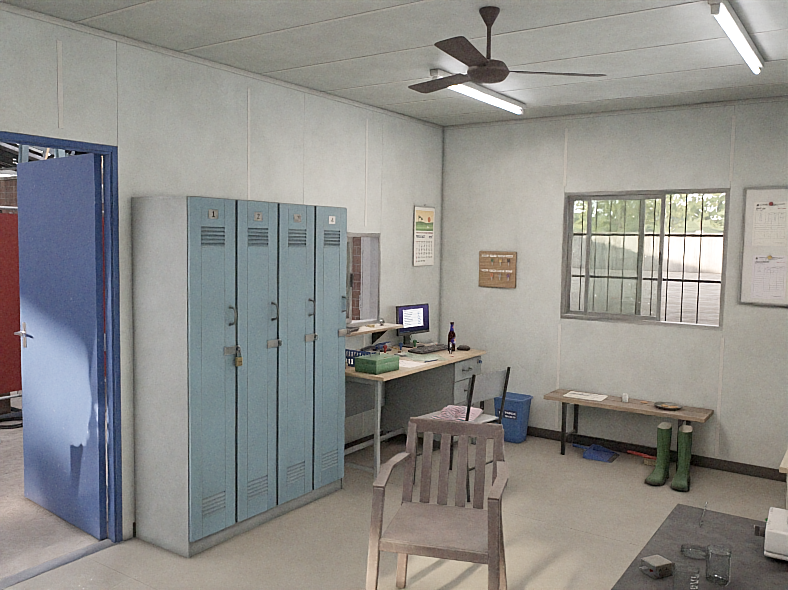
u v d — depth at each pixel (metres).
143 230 3.585
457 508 3.089
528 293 5.797
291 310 4.018
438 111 5.463
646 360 5.289
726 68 3.986
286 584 3.273
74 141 3.363
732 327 4.944
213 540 3.664
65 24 3.289
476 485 3.101
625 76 4.217
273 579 3.319
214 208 3.511
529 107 5.229
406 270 5.806
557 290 5.655
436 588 3.259
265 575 3.357
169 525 3.592
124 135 3.582
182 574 3.353
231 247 3.618
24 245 4.128
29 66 3.167
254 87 4.299
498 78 3.014
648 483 4.693
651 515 4.177
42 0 3.018
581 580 3.359
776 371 4.803
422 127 5.885
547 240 5.680
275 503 3.998
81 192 3.648
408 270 5.831
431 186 6.055
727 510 4.276
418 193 5.891
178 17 3.221
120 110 3.555
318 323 4.220
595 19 3.145
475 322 6.089
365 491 4.496
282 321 3.962
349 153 5.100
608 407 5.108
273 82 4.424
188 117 3.904
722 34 3.344
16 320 5.644
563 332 5.645
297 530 3.879
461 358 5.198
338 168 5.006
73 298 3.760
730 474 4.948
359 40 3.546
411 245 5.847
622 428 5.418
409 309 5.609
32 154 15.039
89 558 3.505
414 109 5.396
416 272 5.934
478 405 5.542
